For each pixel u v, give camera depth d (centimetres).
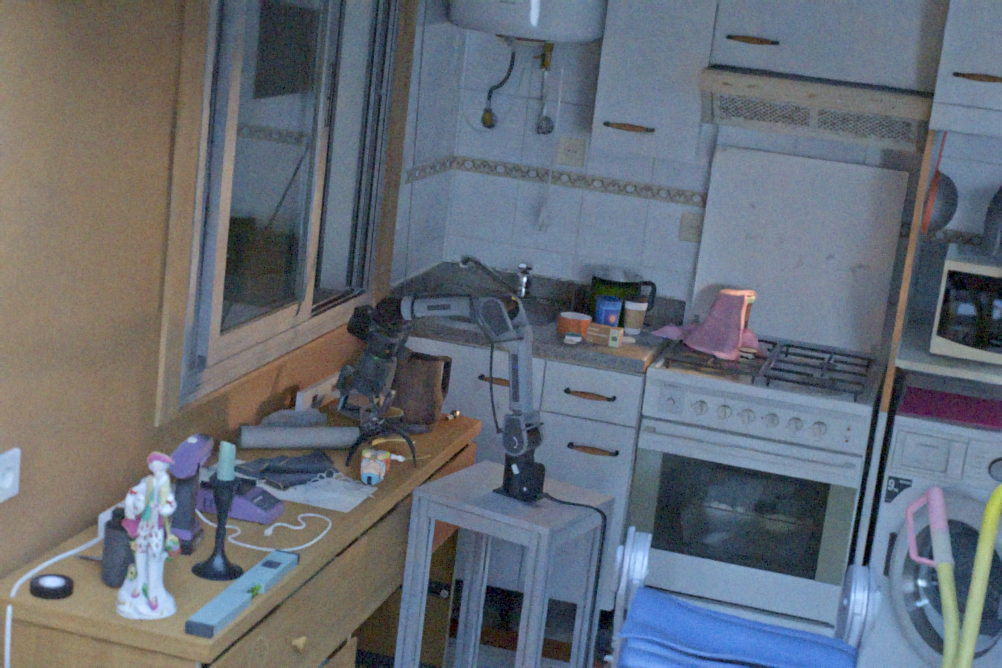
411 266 522.0
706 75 469.5
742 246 521.5
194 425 388.2
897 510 465.7
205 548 336.4
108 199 331.6
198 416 389.5
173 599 306.4
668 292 534.6
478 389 494.9
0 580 310.3
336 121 483.8
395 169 488.1
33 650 303.8
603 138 495.4
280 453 399.4
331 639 357.7
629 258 535.8
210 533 344.6
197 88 357.5
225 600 307.2
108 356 342.6
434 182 529.9
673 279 533.4
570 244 539.9
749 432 478.2
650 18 485.5
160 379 365.4
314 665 350.0
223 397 401.3
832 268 515.5
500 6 481.9
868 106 459.0
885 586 470.4
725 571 486.2
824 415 471.4
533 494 389.7
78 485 339.7
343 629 364.4
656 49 486.7
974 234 507.4
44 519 328.7
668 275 533.6
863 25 470.8
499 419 495.0
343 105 482.4
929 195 474.4
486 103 534.9
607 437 487.5
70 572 317.3
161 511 298.0
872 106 458.7
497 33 486.3
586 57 527.7
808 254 516.8
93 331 334.8
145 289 353.2
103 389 342.9
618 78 491.0
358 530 361.7
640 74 489.2
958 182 505.9
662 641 276.1
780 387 482.0
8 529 316.3
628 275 522.9
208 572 322.1
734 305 501.4
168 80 347.3
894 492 465.0
